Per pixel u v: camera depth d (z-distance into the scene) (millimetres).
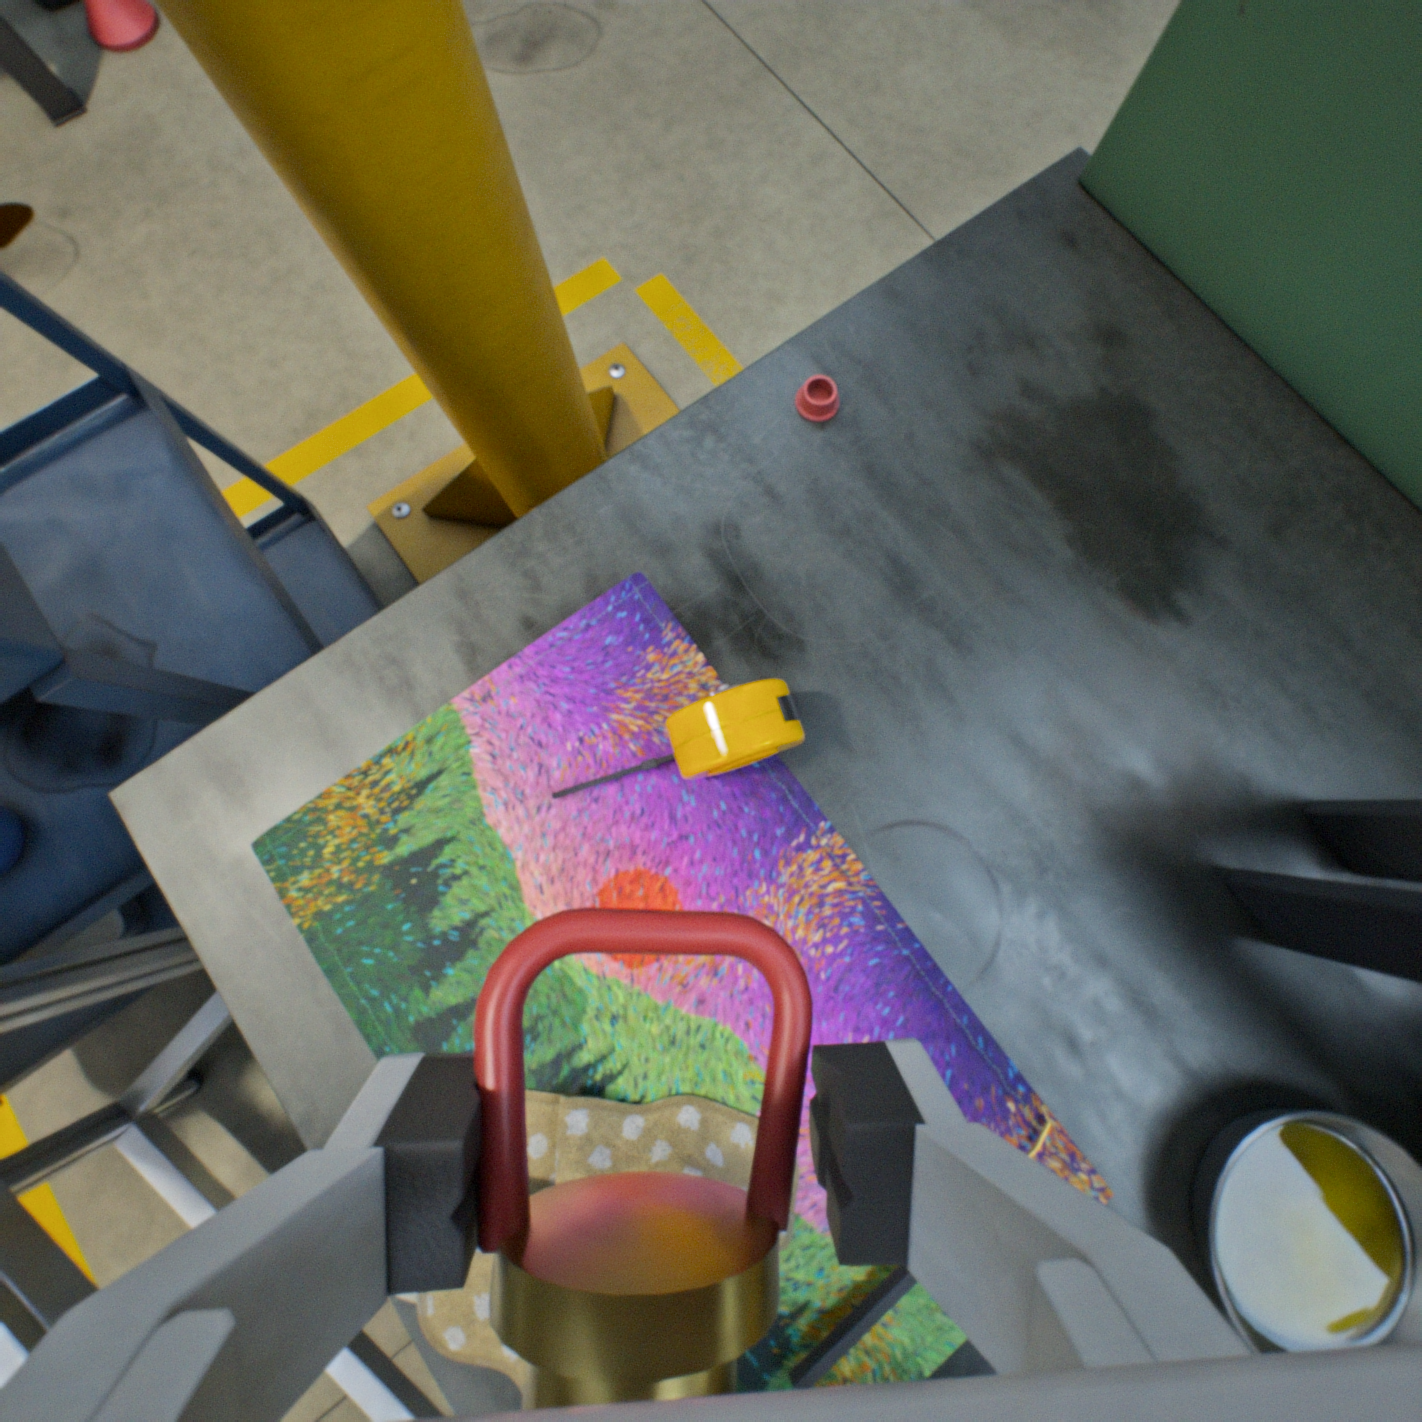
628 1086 310
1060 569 367
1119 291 405
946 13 1515
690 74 1471
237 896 327
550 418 745
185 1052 928
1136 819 339
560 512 371
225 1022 953
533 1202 83
